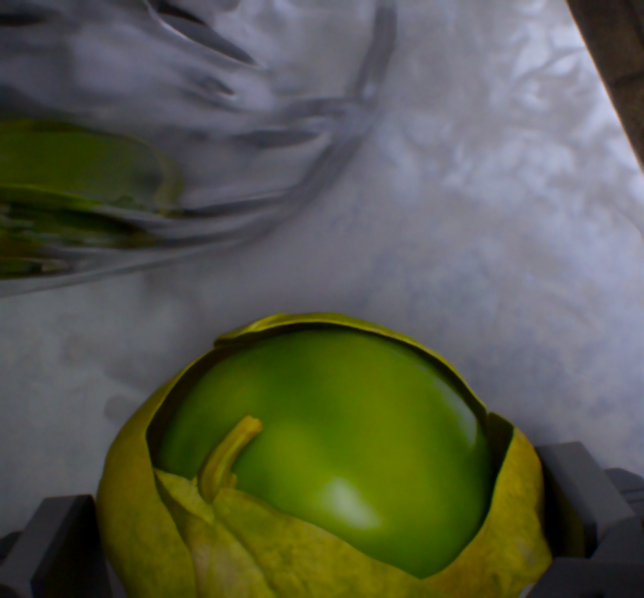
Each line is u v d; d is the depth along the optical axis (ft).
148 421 0.564
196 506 0.515
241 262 0.665
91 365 0.691
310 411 0.519
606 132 0.617
